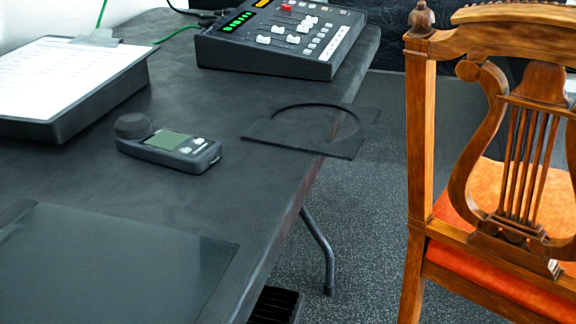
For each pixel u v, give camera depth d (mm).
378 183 2010
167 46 1126
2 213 601
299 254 1661
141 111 851
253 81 960
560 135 2333
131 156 728
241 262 541
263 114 829
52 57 901
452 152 2211
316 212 1851
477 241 930
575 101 2631
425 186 933
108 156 728
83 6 1171
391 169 2097
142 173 690
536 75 678
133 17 1354
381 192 1957
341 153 723
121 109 858
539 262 866
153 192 652
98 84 803
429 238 1046
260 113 845
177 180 675
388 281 1559
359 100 2669
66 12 1124
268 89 928
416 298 1106
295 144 745
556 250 829
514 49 669
